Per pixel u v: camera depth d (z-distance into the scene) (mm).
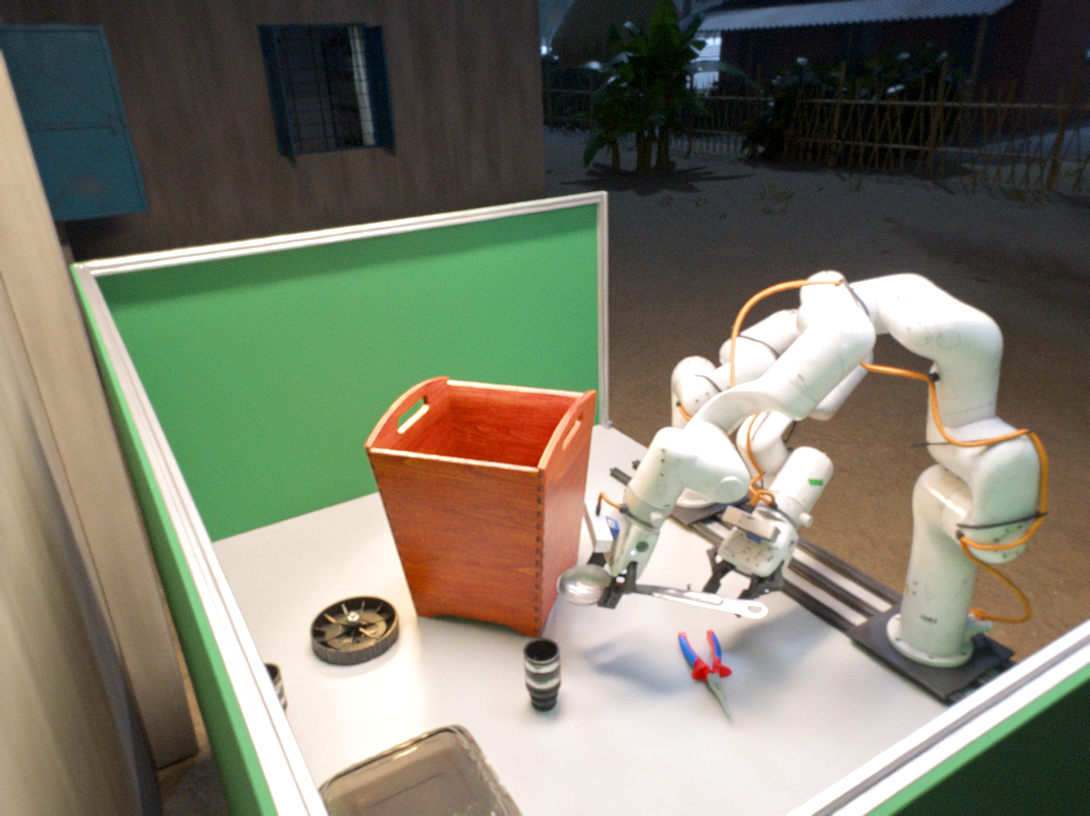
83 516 1992
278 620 1502
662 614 1475
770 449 1378
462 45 8204
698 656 1341
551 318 2015
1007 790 445
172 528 628
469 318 1894
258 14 7224
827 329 1104
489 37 8315
